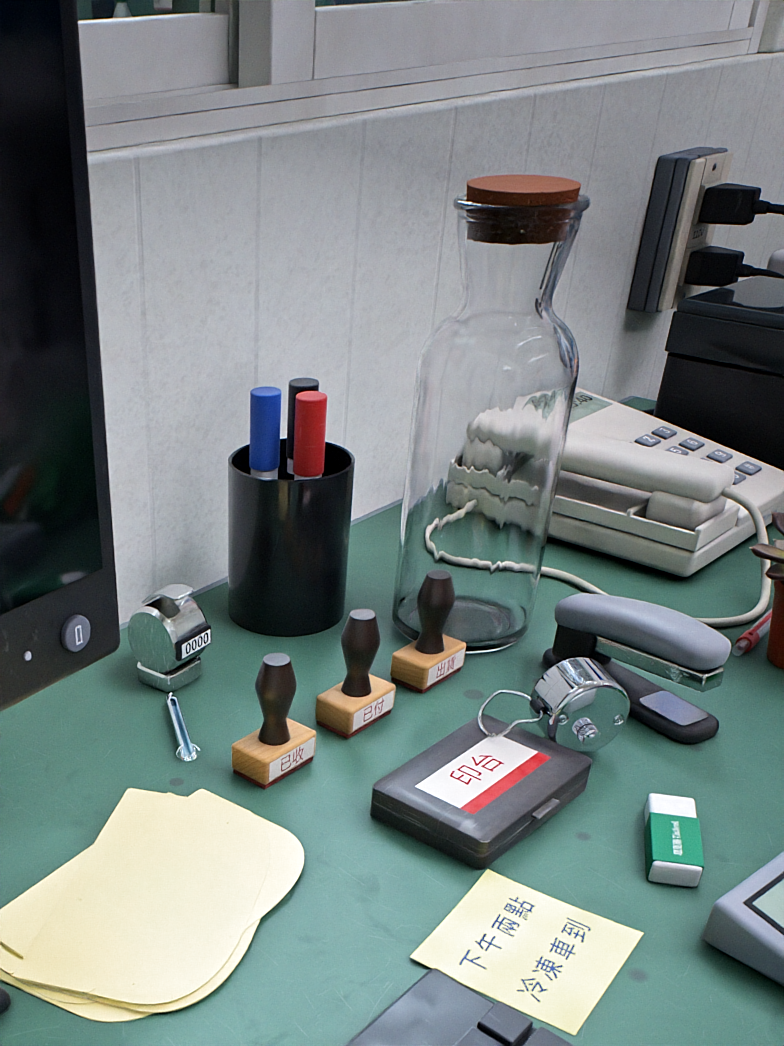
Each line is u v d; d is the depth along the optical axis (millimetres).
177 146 622
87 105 624
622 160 924
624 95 886
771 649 672
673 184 958
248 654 706
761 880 479
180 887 519
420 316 833
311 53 679
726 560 792
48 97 372
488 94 791
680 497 747
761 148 1077
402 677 664
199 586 796
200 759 613
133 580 748
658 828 531
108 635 507
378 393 839
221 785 593
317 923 505
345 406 819
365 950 490
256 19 655
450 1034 426
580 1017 454
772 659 673
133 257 633
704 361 878
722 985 467
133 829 555
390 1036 425
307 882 528
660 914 502
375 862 538
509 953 485
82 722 648
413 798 547
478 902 511
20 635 466
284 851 539
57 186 389
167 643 647
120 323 647
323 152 696
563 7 818
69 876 533
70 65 374
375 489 890
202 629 655
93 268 416
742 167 1068
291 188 691
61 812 578
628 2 867
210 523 775
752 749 604
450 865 534
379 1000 466
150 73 646
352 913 510
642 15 887
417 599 645
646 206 981
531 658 690
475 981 472
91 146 600
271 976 479
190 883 521
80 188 397
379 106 731
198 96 633
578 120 860
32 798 589
